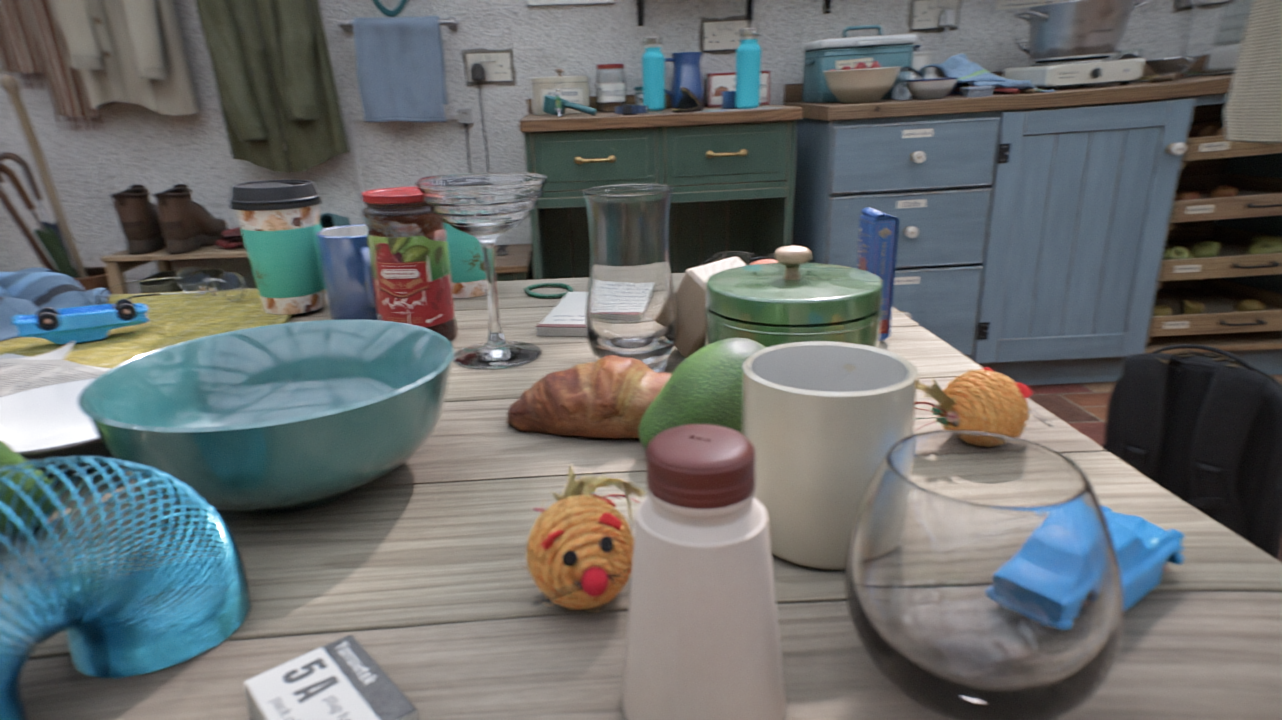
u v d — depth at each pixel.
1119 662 0.347
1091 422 2.490
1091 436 2.395
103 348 0.813
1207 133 2.666
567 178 2.506
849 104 2.463
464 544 0.447
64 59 2.767
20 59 2.763
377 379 0.593
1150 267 2.616
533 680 0.344
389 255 0.755
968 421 0.517
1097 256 2.604
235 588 0.385
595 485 0.417
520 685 0.342
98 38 2.663
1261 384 1.523
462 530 0.461
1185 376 1.632
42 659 0.377
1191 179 3.052
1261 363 2.797
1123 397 1.669
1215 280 3.117
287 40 2.639
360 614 0.393
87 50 2.644
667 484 0.284
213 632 0.374
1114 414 1.738
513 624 0.380
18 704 0.332
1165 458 1.694
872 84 2.434
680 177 2.523
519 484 0.512
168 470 0.429
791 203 2.565
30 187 2.778
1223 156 2.545
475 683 0.344
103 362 0.770
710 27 2.854
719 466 0.278
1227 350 2.732
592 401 0.555
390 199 0.739
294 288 0.904
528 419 0.581
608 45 2.867
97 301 0.960
